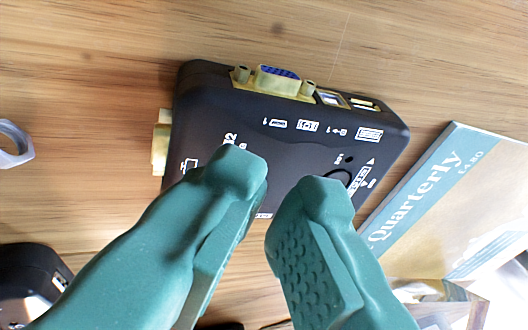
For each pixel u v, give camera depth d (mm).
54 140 113
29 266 136
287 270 84
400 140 121
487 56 136
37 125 108
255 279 228
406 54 125
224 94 91
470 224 241
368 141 117
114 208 144
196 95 88
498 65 141
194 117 92
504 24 126
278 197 127
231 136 100
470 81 143
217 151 81
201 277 57
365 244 85
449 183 191
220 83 94
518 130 179
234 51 107
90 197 136
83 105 107
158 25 95
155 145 105
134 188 138
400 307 71
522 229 276
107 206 142
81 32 91
